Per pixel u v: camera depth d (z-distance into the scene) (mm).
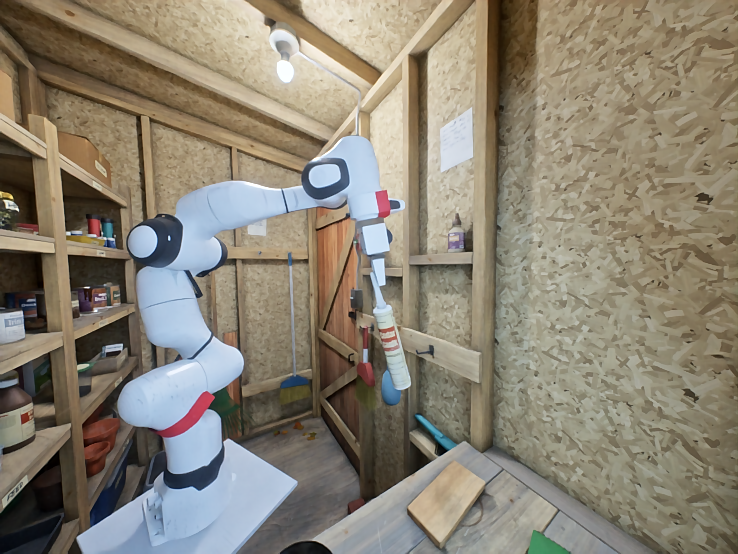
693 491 411
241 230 1858
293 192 626
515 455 670
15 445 707
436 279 897
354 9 888
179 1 929
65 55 1251
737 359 371
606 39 481
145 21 1023
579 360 539
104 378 1169
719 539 391
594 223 508
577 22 518
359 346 1320
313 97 1345
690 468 413
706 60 384
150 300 526
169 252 493
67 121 1363
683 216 409
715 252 384
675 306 420
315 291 2086
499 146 674
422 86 919
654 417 446
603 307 501
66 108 1359
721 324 381
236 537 515
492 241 678
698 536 409
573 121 531
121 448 1197
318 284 2094
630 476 476
